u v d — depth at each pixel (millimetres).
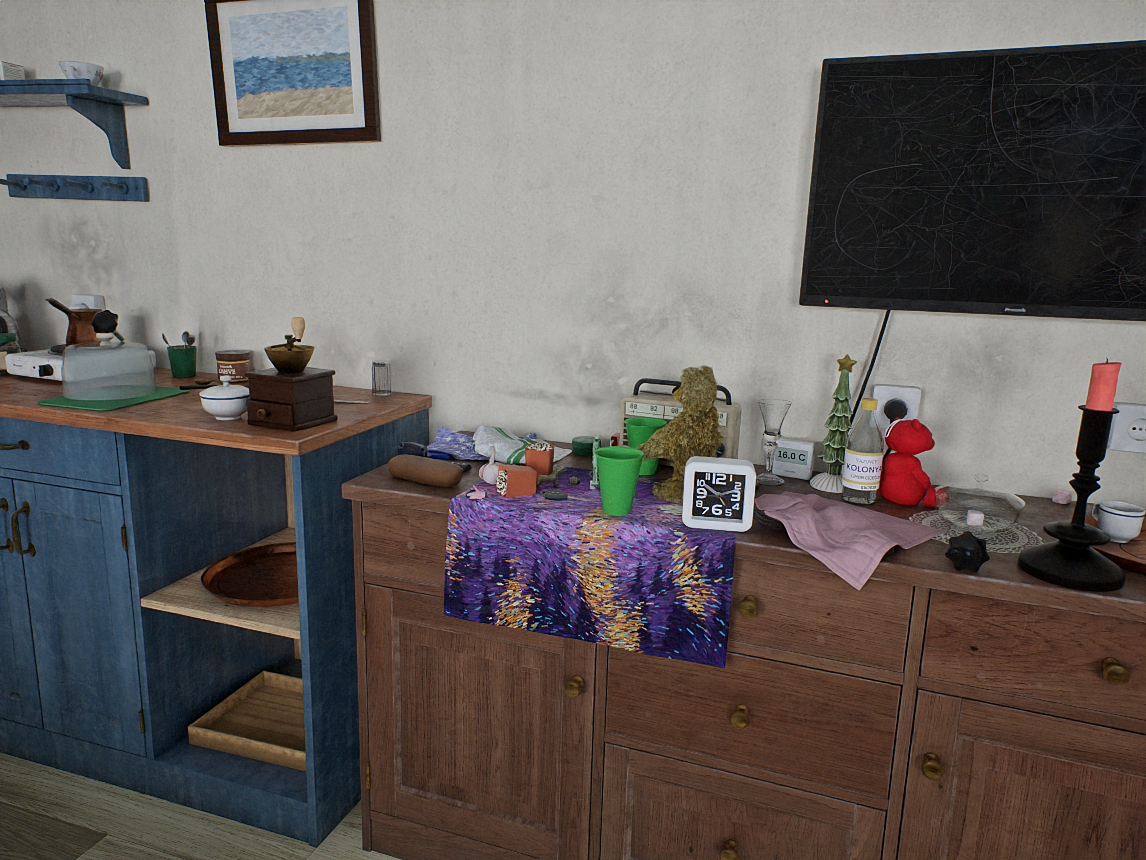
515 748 1540
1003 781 1249
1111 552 1282
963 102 1409
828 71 1467
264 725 1953
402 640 1583
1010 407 1559
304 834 1735
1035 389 1539
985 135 1408
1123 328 1473
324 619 1657
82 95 1949
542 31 1704
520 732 1528
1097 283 1399
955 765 1267
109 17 2054
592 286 1782
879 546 1236
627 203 1719
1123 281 1387
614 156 1707
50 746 1951
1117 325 1475
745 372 1711
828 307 1629
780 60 1566
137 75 2064
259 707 2025
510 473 1449
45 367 1926
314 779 1687
